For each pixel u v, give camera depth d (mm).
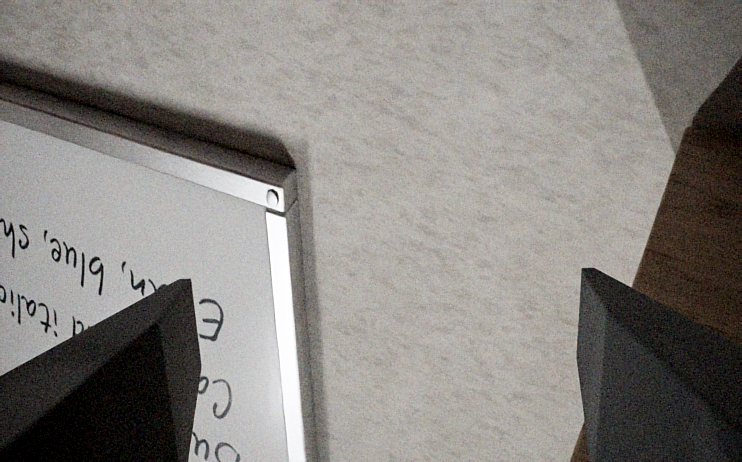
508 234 498
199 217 577
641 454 95
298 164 544
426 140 498
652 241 371
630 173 453
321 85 515
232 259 578
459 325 537
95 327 102
